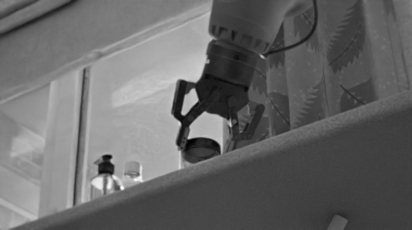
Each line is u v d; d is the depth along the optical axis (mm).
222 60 1225
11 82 2583
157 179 1210
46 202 2436
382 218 1310
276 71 1815
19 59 2611
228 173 1163
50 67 2513
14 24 2666
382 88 1652
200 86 1243
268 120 1861
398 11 1849
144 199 1219
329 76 1764
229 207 1252
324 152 1126
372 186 1217
